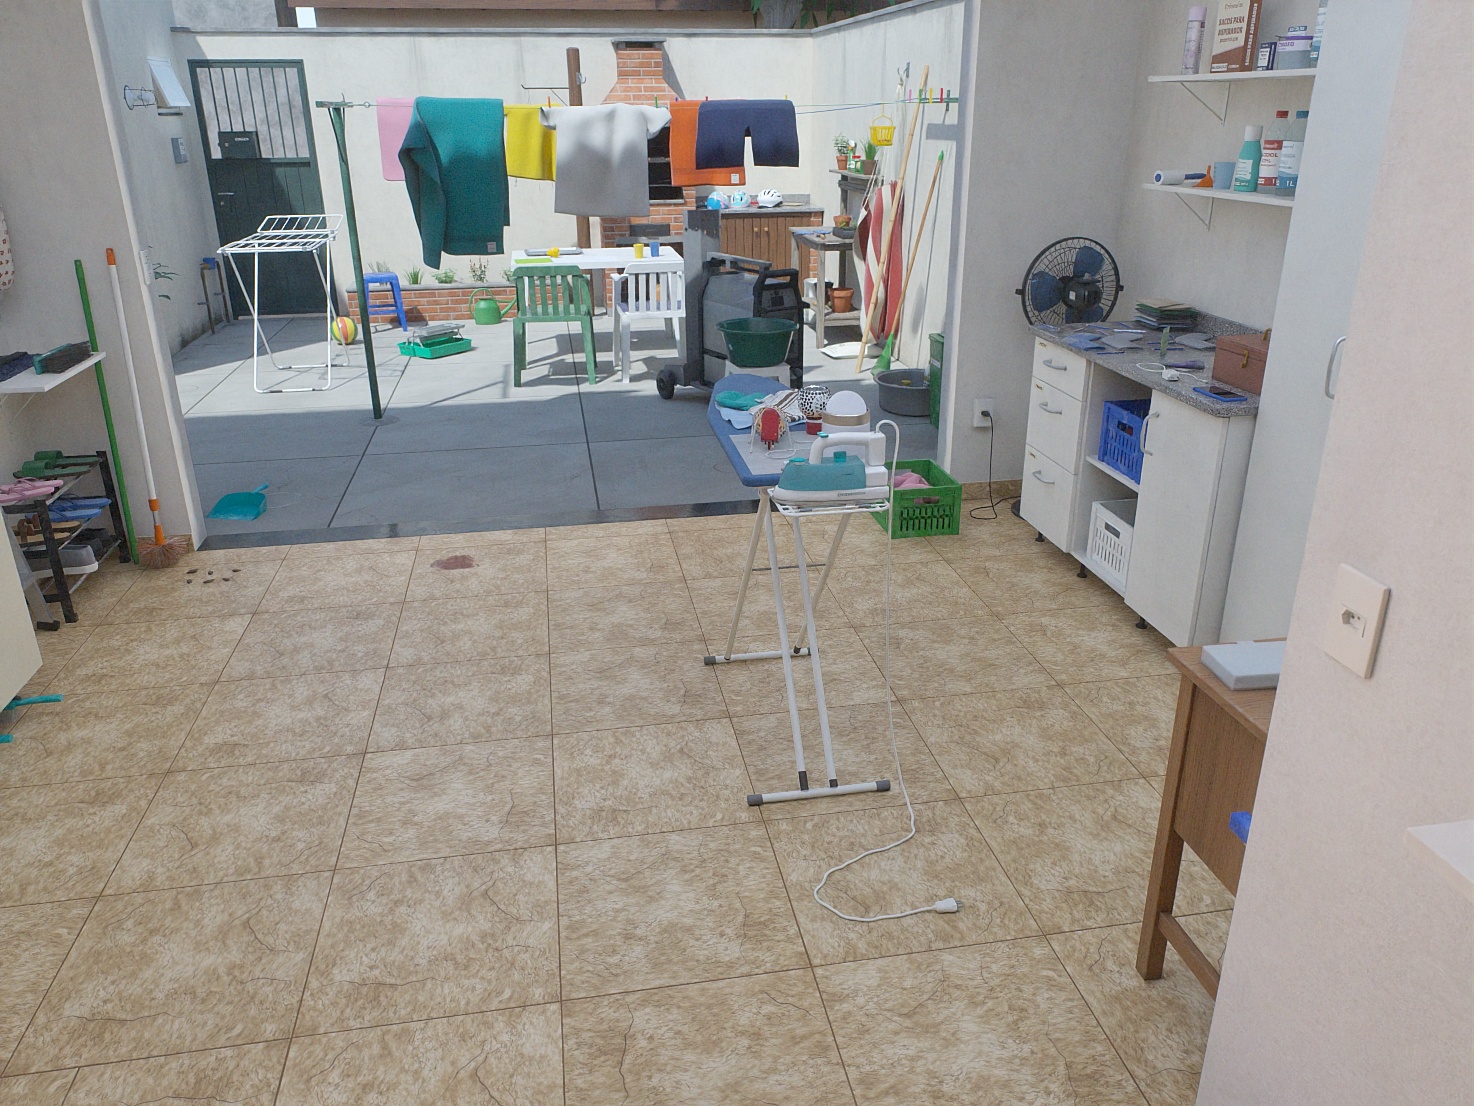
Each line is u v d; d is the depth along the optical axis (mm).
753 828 2817
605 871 2663
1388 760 1363
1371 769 1393
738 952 2404
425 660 3689
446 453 5906
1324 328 2876
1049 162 4656
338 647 3783
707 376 6667
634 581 4291
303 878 2647
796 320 6269
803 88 9859
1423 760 1306
